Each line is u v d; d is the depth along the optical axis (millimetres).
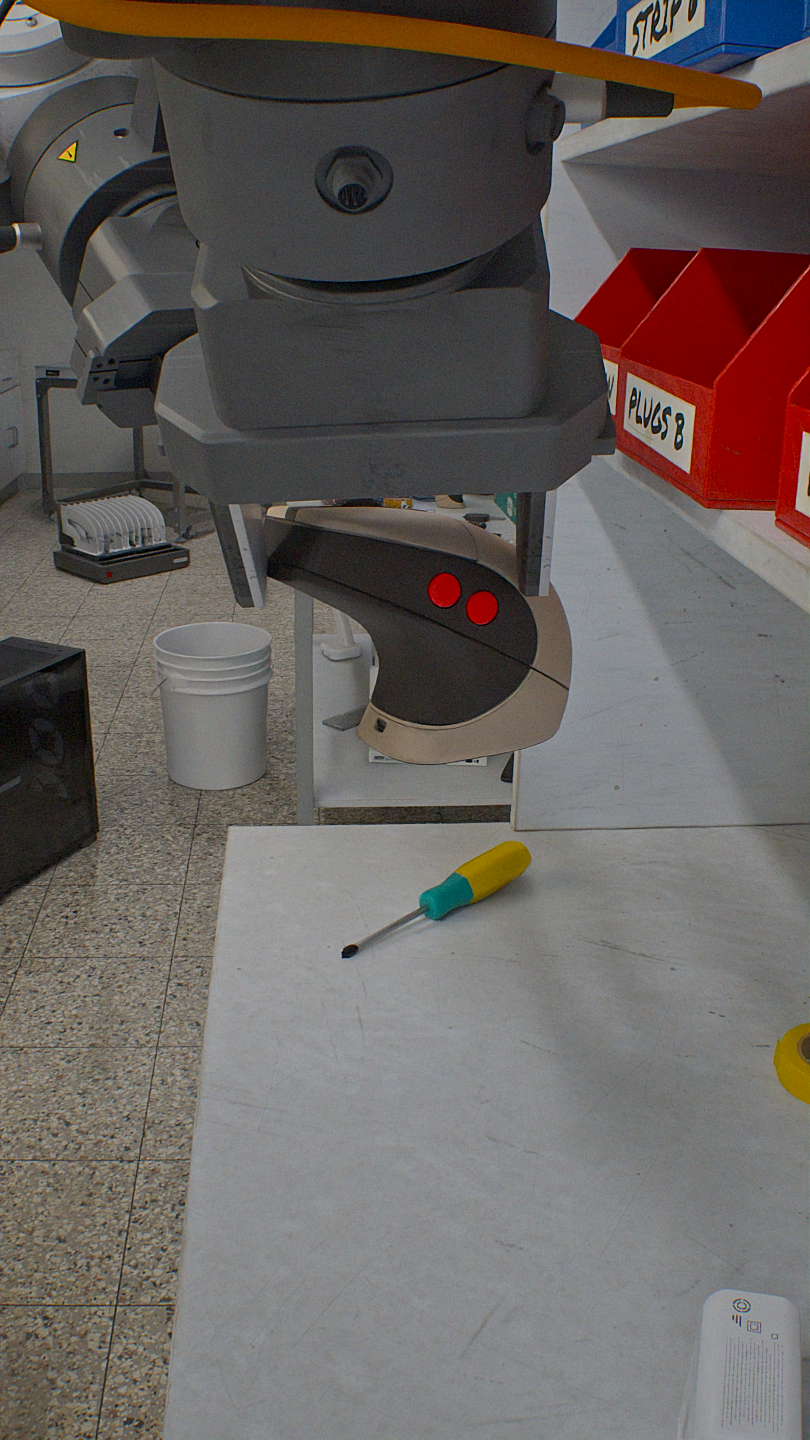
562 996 747
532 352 294
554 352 325
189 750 3134
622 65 227
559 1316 512
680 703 930
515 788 950
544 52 218
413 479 323
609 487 866
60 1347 1518
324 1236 556
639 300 784
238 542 360
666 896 866
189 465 327
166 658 3068
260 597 384
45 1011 2236
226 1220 563
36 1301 1589
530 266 283
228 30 196
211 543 5746
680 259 777
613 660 914
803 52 386
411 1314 512
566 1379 480
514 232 263
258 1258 541
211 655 3318
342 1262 541
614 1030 714
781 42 426
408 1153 612
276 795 3153
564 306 818
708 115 490
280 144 232
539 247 290
